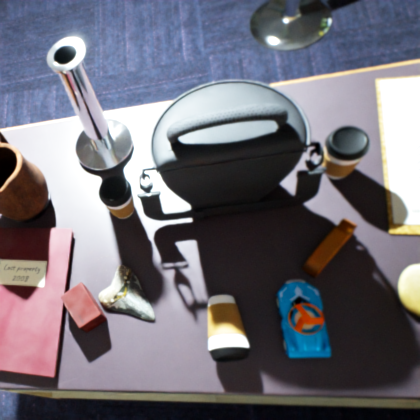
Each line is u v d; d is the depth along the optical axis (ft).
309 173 2.663
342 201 2.873
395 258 2.673
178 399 5.173
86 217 3.403
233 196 2.802
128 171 3.423
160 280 3.067
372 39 6.234
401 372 2.480
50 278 3.259
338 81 3.146
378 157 2.894
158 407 5.511
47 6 8.419
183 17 7.361
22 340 3.166
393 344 2.534
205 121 2.306
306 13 6.547
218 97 2.509
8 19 8.629
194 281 2.994
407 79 2.987
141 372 2.905
